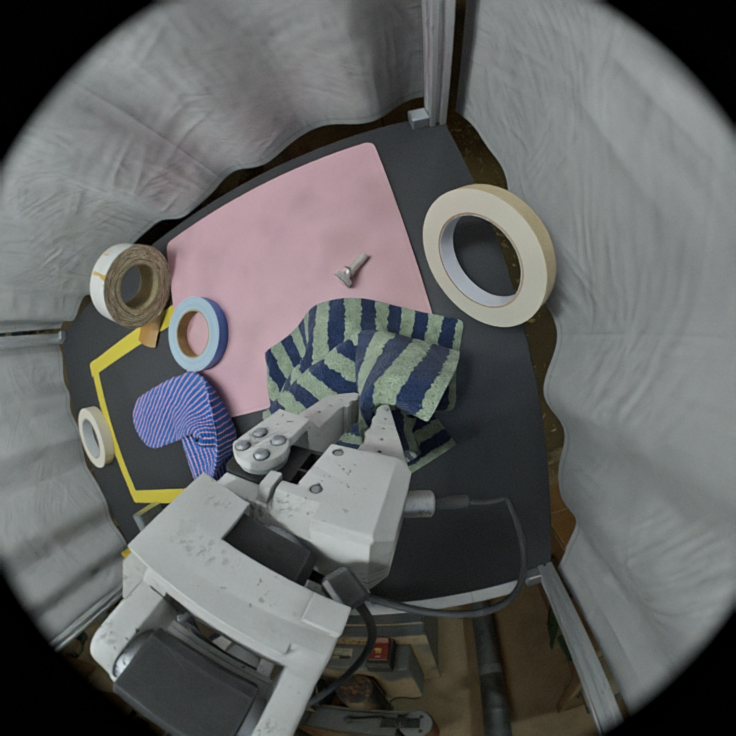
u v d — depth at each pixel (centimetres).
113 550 36.1
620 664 9.1
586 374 18.5
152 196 22.2
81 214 18.6
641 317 12.2
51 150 7.5
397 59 16.7
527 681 55.0
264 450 9.3
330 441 14.3
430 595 30.1
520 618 90.7
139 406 32.8
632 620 11.2
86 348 35.0
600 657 26.5
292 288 27.6
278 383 27.5
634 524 12.5
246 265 28.0
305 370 23.7
